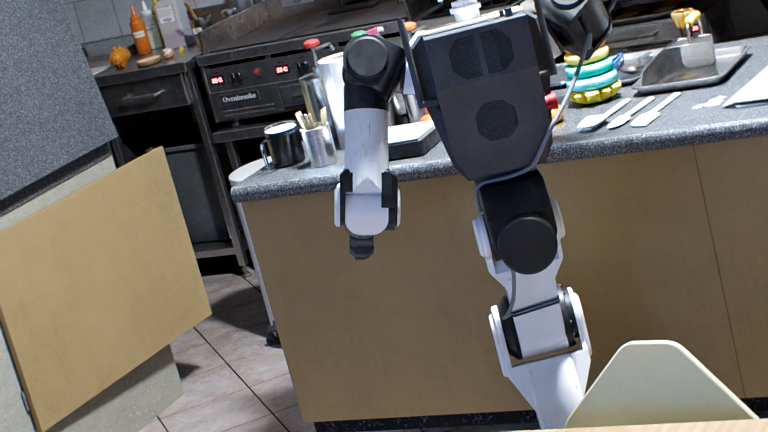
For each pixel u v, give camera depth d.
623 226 3.851
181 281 5.443
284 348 4.361
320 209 4.166
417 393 4.243
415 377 4.228
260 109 6.403
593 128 3.890
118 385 5.233
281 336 4.352
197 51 6.584
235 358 5.757
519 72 3.165
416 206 4.053
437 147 4.097
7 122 4.848
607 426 2.784
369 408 4.319
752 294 3.782
